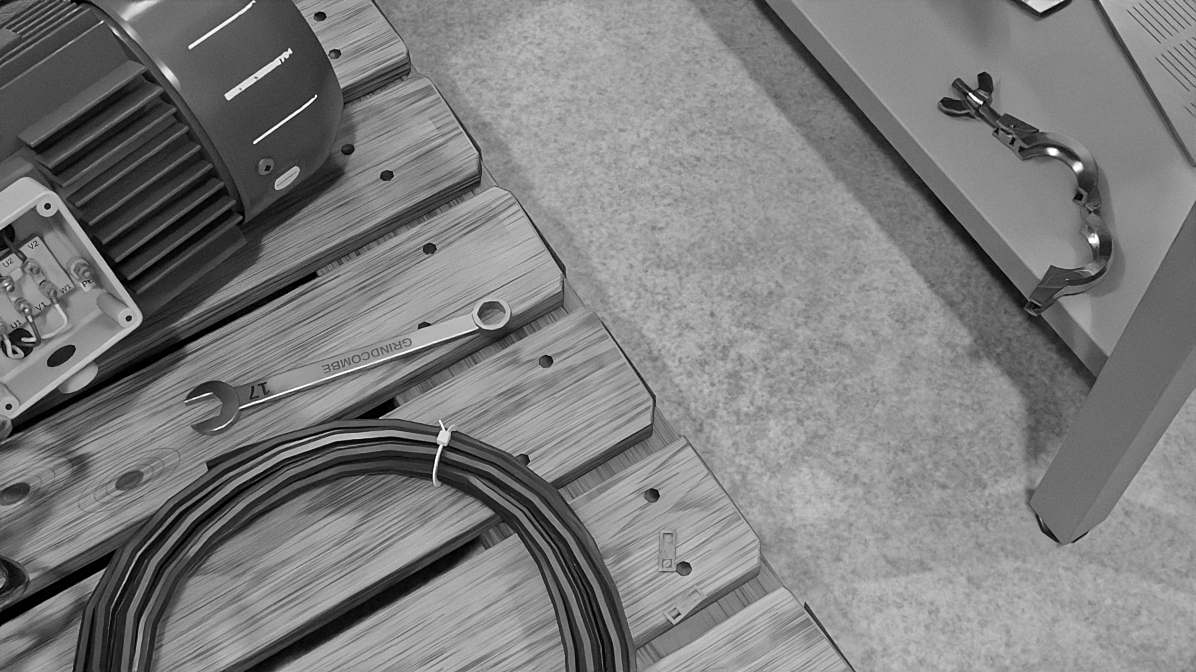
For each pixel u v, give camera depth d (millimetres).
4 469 1013
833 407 1179
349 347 1050
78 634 960
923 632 1094
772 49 1342
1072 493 1055
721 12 1363
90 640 926
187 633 958
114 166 946
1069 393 1179
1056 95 1065
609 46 1348
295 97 989
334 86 1025
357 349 1040
